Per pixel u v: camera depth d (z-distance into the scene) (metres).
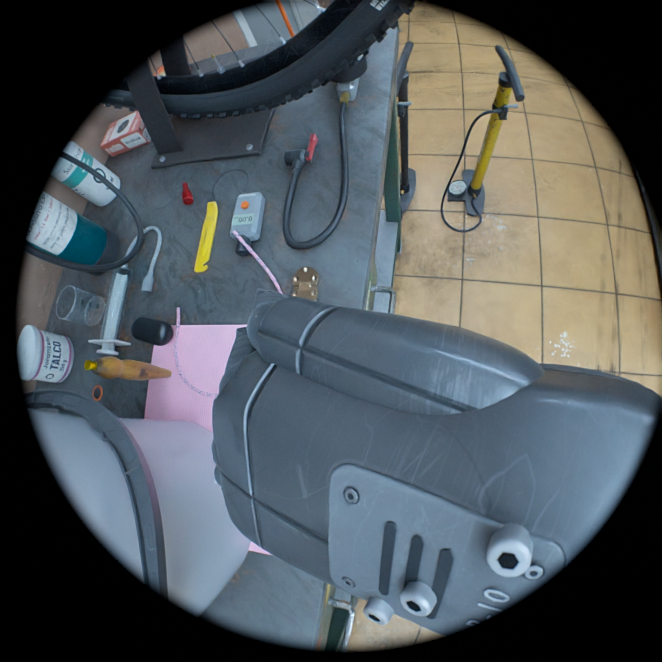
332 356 0.058
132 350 0.409
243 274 0.398
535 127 1.333
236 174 0.446
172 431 0.281
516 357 0.050
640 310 1.045
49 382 0.438
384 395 0.053
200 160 0.467
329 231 0.377
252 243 0.407
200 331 0.388
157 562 0.135
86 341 0.435
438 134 1.430
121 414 0.389
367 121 0.420
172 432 0.279
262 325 0.067
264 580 0.300
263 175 0.434
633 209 1.138
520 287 1.177
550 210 1.223
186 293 0.411
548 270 1.168
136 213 0.448
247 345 0.098
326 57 0.322
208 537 0.221
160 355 0.393
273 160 0.437
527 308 1.152
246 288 0.392
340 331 0.059
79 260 0.407
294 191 0.401
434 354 0.052
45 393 0.217
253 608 0.293
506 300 1.177
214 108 0.415
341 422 0.055
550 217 1.217
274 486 0.061
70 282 0.479
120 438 0.191
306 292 0.366
